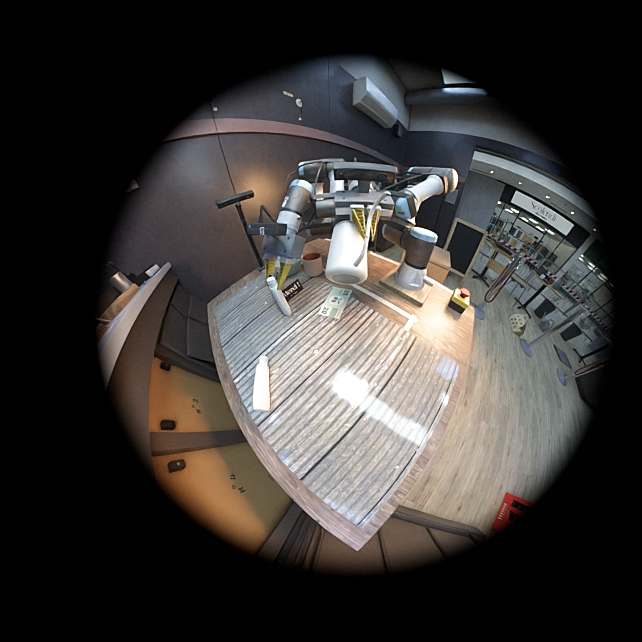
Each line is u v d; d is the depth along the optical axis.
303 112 0.372
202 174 0.286
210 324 0.357
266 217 0.886
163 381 0.167
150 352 0.140
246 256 0.941
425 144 1.194
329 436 0.202
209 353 0.462
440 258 1.130
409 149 1.420
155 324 0.197
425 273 0.423
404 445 0.187
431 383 0.272
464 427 0.617
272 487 0.215
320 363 0.306
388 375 0.291
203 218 0.464
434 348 0.334
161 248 0.303
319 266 0.495
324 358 0.315
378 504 0.106
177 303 0.406
